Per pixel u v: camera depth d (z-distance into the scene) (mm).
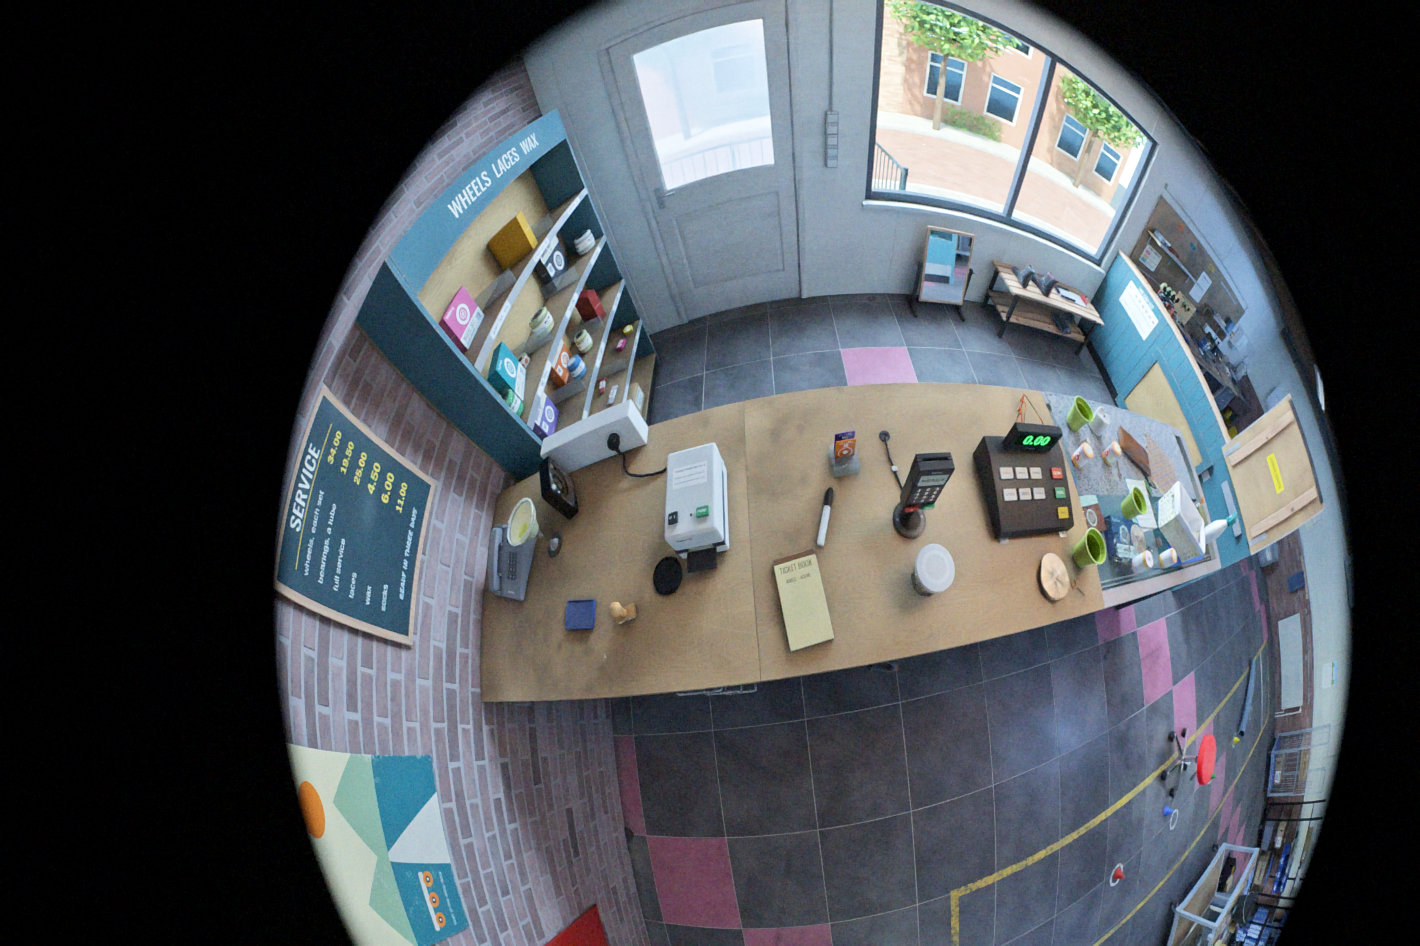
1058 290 1737
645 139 845
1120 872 1343
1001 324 2211
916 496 714
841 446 816
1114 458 846
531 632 817
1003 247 1714
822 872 1530
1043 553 832
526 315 909
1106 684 1655
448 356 421
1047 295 1716
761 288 2115
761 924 1469
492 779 753
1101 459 896
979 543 839
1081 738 1603
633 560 848
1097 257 1492
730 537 853
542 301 998
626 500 883
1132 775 1519
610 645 807
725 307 2207
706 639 806
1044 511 804
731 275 1962
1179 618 1708
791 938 1451
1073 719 1628
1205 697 1556
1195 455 1244
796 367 2090
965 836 1540
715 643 804
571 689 785
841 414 917
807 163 1252
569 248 1073
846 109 907
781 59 569
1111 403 2089
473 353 550
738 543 849
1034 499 803
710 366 2118
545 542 870
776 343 2141
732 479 884
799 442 901
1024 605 806
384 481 335
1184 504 752
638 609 823
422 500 518
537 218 733
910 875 1511
